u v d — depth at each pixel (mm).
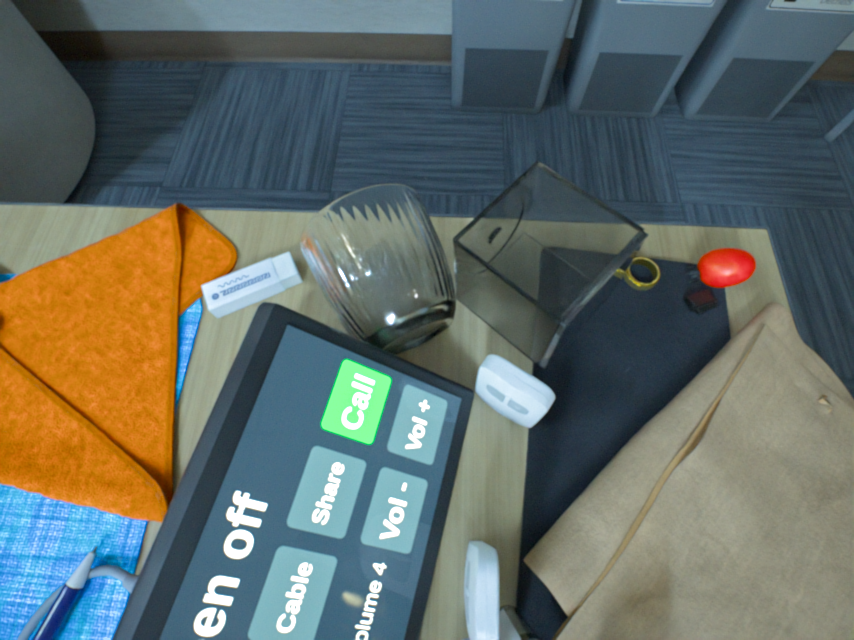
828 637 222
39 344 305
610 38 1146
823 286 1152
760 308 319
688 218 1237
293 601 201
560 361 301
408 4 1318
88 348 304
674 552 247
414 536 239
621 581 236
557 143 1347
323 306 322
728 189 1276
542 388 220
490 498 271
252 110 1410
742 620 231
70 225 352
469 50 1199
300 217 353
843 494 260
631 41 1151
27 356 302
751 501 257
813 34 1101
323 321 318
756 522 252
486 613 183
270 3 1330
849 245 1200
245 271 318
